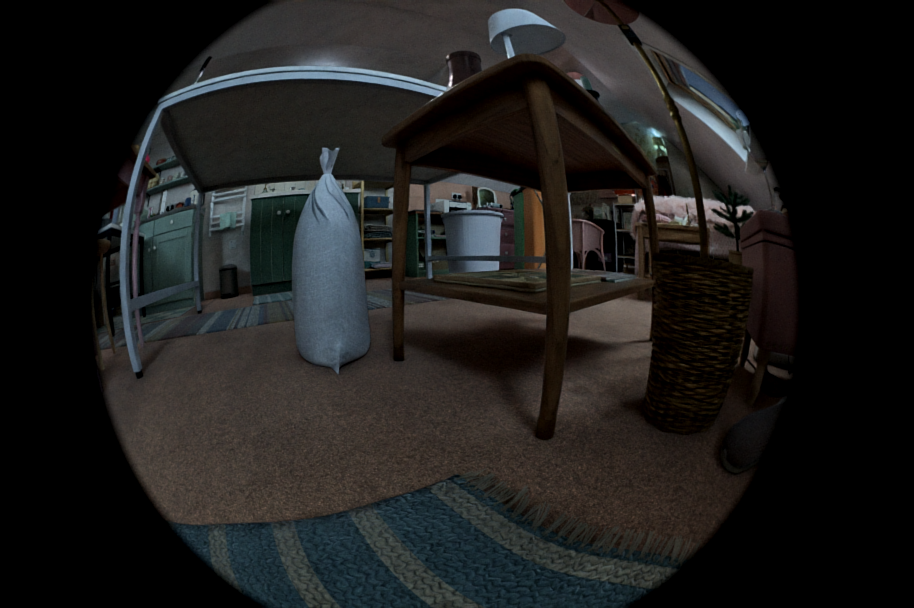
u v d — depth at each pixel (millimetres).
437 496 236
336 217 571
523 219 2703
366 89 733
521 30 337
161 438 192
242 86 404
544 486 246
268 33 791
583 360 604
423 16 1305
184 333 807
